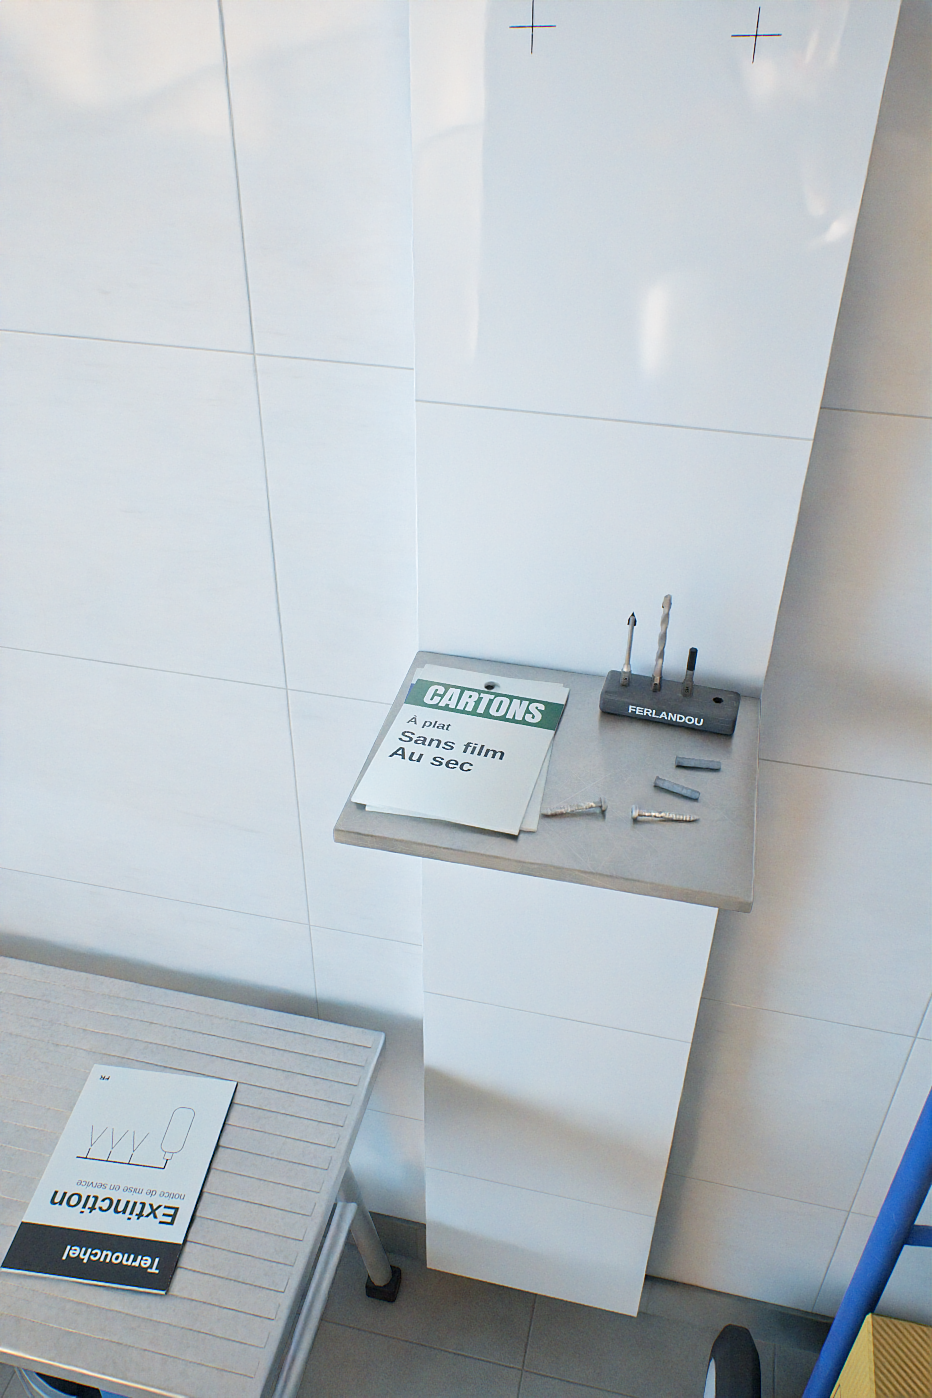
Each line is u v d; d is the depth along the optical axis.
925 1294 1.323
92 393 0.893
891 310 0.727
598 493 0.784
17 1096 1.143
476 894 1.034
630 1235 1.290
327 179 0.760
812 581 0.846
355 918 1.174
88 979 1.263
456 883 1.031
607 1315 1.469
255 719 1.049
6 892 1.282
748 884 0.692
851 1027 1.102
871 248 0.710
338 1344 1.437
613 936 1.025
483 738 0.794
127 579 0.990
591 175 0.670
